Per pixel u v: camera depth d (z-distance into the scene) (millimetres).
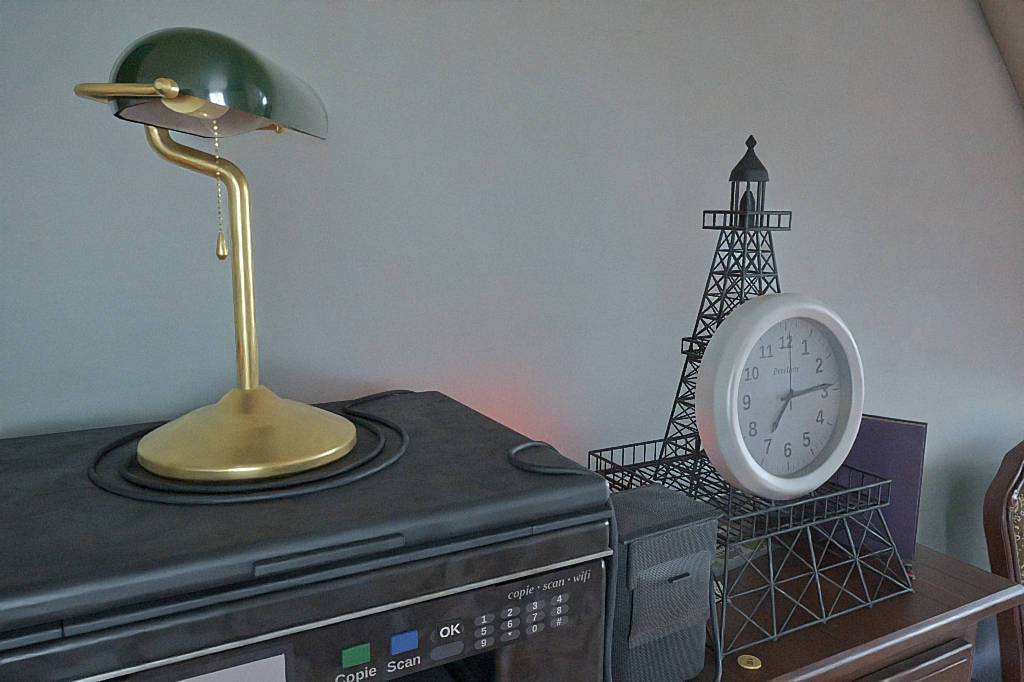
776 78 1188
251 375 678
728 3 1124
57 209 770
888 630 852
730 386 821
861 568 998
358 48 885
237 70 536
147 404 836
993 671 1764
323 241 899
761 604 905
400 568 556
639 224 1108
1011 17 1370
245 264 661
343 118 888
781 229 901
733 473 845
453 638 584
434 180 952
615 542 657
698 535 722
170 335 836
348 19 874
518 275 1027
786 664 787
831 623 865
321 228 895
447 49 934
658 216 1122
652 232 1121
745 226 876
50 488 598
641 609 693
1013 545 1413
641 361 1147
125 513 551
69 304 787
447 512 568
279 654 520
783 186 1229
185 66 534
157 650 483
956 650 934
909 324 1432
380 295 941
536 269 1039
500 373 1037
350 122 893
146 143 798
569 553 624
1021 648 1417
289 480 605
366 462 660
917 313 1438
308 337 907
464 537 582
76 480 616
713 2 1111
